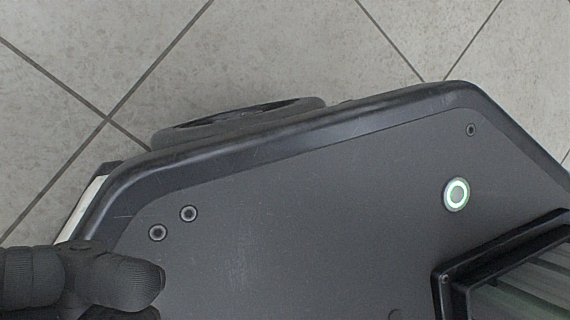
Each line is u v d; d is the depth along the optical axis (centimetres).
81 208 22.9
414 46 52.0
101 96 38.0
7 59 34.7
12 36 34.6
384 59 50.4
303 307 20.4
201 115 42.0
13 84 35.1
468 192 23.8
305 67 46.2
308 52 46.1
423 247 23.2
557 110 65.1
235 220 18.3
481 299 21.8
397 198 22.0
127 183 16.4
